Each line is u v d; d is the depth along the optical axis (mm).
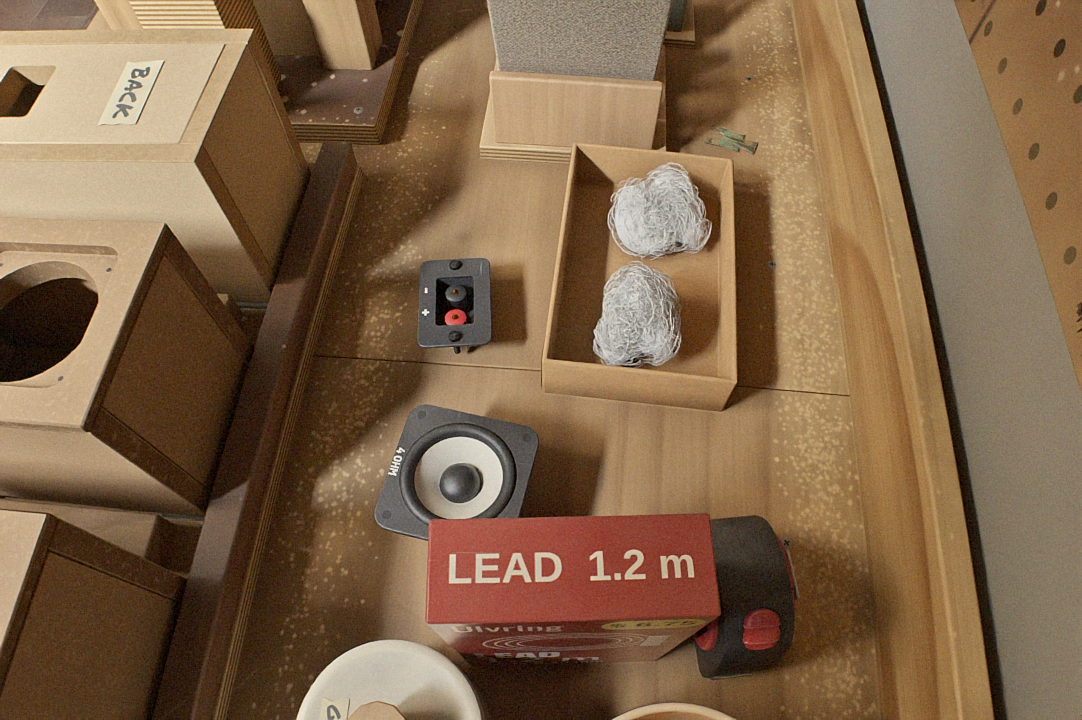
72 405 236
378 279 413
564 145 443
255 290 377
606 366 351
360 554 343
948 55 338
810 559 345
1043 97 226
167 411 287
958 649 259
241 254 347
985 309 299
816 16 469
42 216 323
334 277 414
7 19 1907
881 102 420
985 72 263
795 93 492
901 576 306
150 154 289
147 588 281
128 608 268
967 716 248
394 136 465
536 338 397
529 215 436
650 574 207
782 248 428
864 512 352
